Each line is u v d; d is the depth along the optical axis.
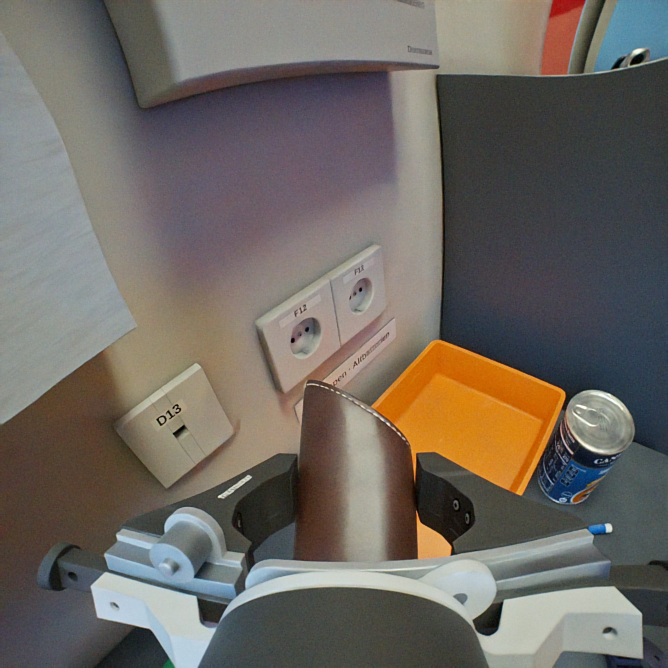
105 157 0.160
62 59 0.125
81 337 0.101
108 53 0.136
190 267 0.232
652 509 0.294
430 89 0.358
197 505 0.105
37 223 0.078
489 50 0.438
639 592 0.059
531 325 0.461
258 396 0.324
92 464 0.213
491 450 0.415
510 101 0.311
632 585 0.060
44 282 0.086
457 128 0.379
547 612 0.056
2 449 0.158
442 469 0.132
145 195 0.190
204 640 0.054
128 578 0.071
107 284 0.104
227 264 0.254
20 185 0.071
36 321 0.087
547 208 0.357
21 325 0.083
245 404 0.315
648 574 0.062
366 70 0.251
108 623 0.256
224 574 0.073
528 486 0.366
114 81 0.144
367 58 0.196
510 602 0.061
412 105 0.344
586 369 0.422
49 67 0.123
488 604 0.053
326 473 0.144
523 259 0.419
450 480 0.121
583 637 0.055
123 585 0.067
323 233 0.316
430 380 0.526
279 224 0.276
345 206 0.325
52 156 0.075
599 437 0.282
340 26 0.170
